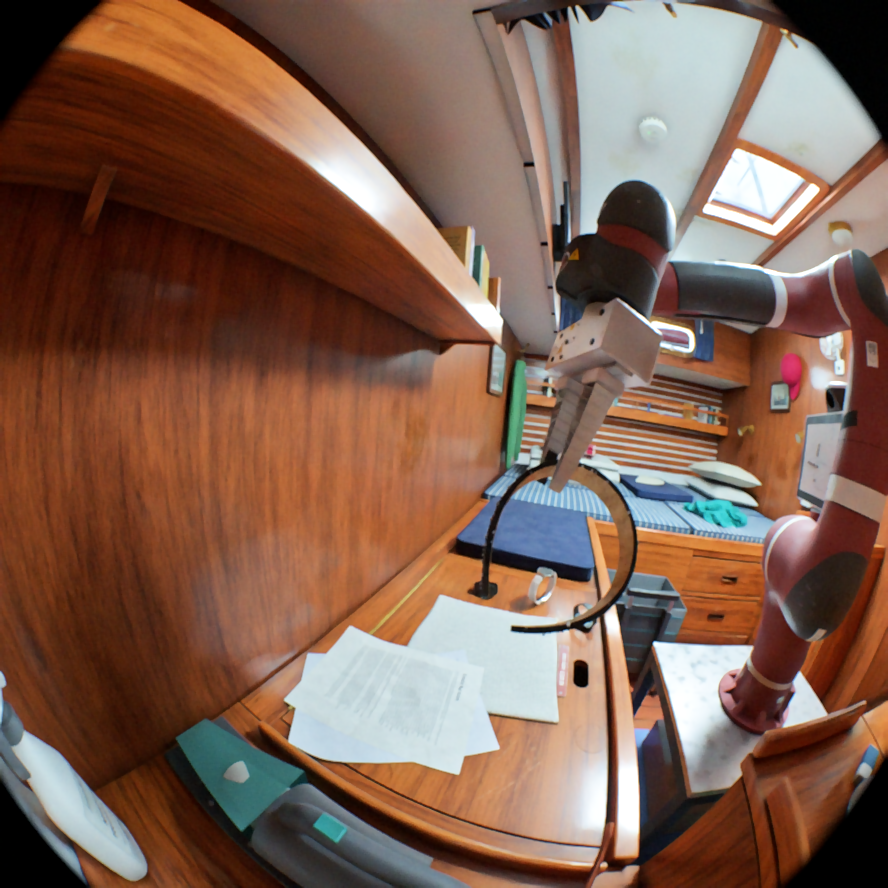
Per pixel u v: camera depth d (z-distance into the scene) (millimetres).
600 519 1365
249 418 362
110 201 132
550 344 2129
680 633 1175
